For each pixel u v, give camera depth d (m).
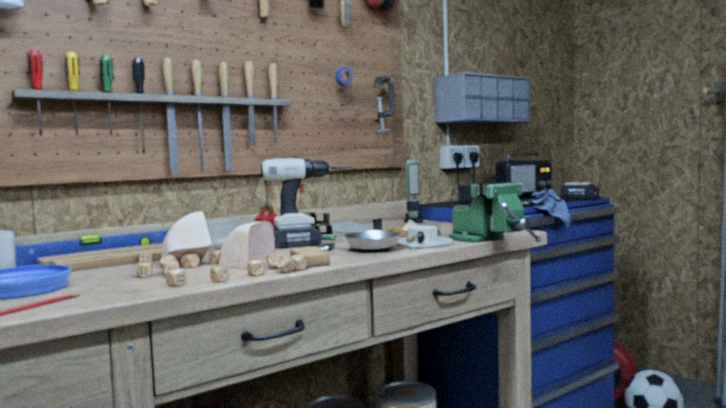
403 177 2.250
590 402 2.287
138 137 1.617
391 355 2.254
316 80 1.959
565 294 2.151
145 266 1.243
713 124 2.408
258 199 1.879
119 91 1.581
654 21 2.566
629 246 2.736
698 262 2.497
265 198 1.789
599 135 2.814
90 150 1.544
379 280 1.409
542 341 2.024
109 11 1.556
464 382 2.124
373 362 2.201
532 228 2.013
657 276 2.642
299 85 1.920
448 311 1.559
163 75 1.650
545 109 2.773
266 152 1.858
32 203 1.494
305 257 1.291
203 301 1.104
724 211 2.343
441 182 2.376
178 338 1.114
